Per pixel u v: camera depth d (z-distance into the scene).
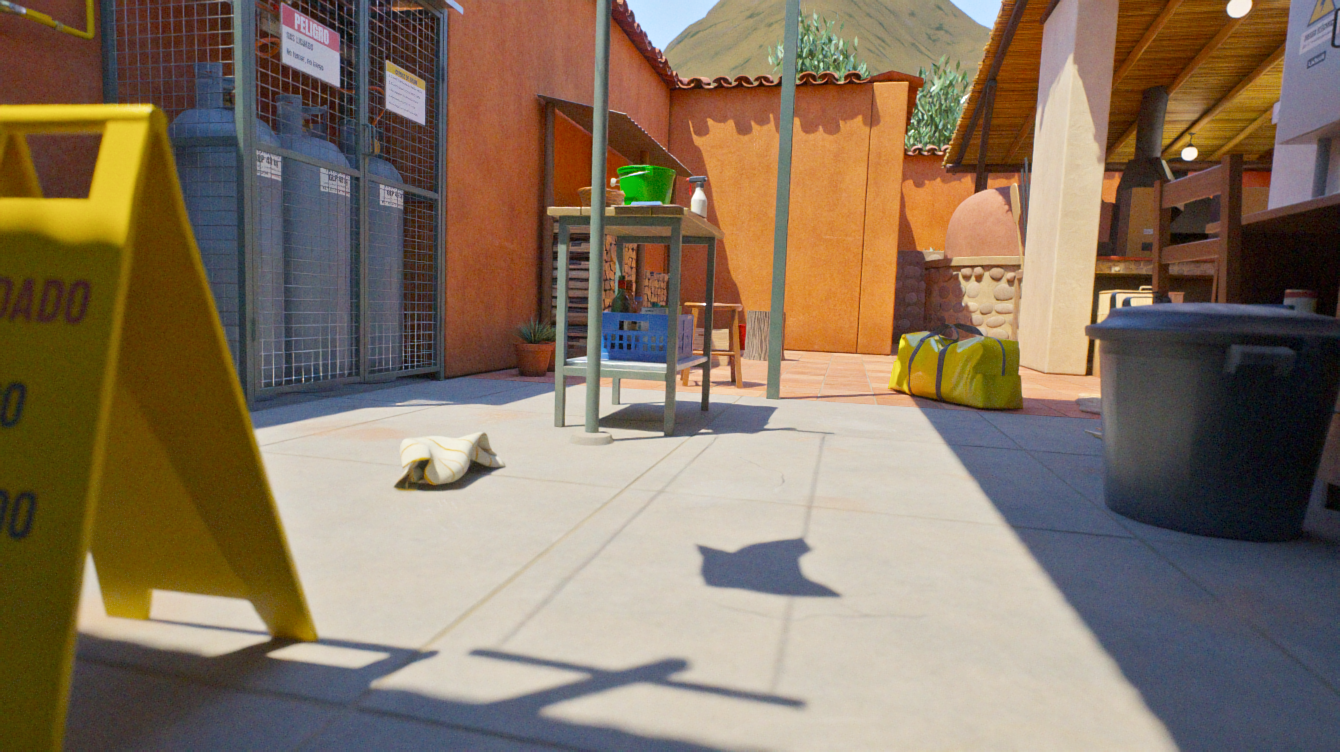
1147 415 1.538
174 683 0.790
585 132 5.563
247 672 0.817
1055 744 0.736
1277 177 2.963
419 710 0.754
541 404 3.033
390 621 0.959
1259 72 7.264
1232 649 0.969
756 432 2.544
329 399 2.962
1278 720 0.798
